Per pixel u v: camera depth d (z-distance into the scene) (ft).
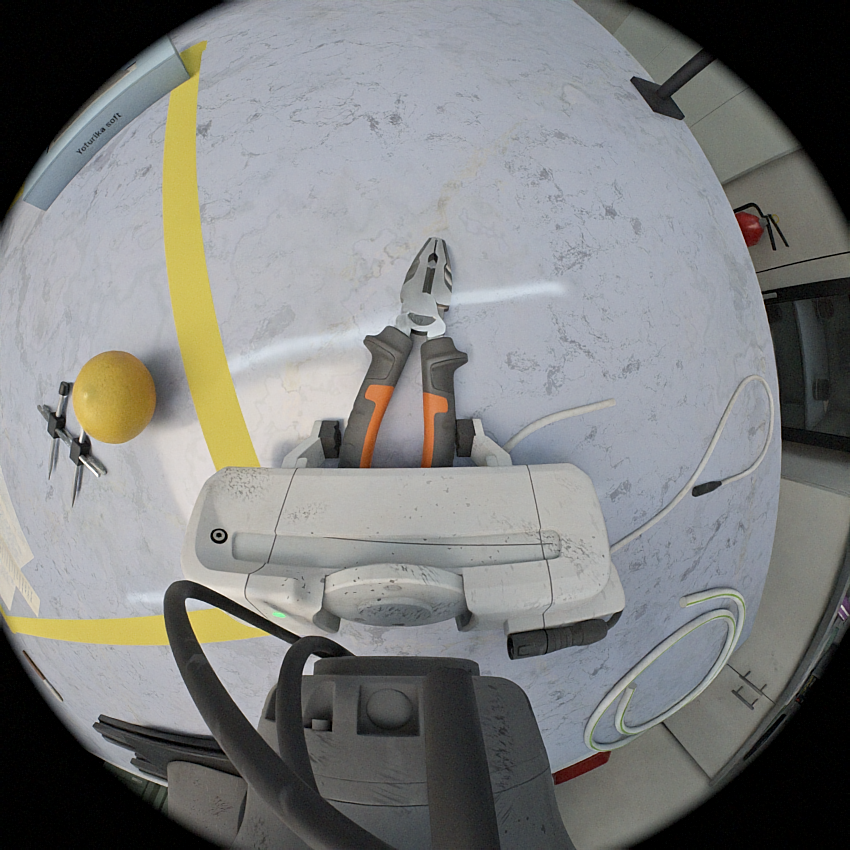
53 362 0.587
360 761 0.167
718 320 0.791
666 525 0.836
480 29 0.599
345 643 0.766
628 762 2.754
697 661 0.983
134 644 0.702
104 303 0.601
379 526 0.456
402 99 0.629
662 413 0.792
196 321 0.647
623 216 0.724
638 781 2.284
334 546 0.438
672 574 0.866
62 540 0.639
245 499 0.474
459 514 0.474
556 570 0.405
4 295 0.491
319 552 0.429
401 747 0.180
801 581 1.329
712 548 0.884
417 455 0.733
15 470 0.583
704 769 1.730
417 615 0.420
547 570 0.405
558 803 2.503
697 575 0.888
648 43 1.411
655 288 0.754
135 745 0.590
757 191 1.863
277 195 0.634
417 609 0.401
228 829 0.377
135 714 0.729
